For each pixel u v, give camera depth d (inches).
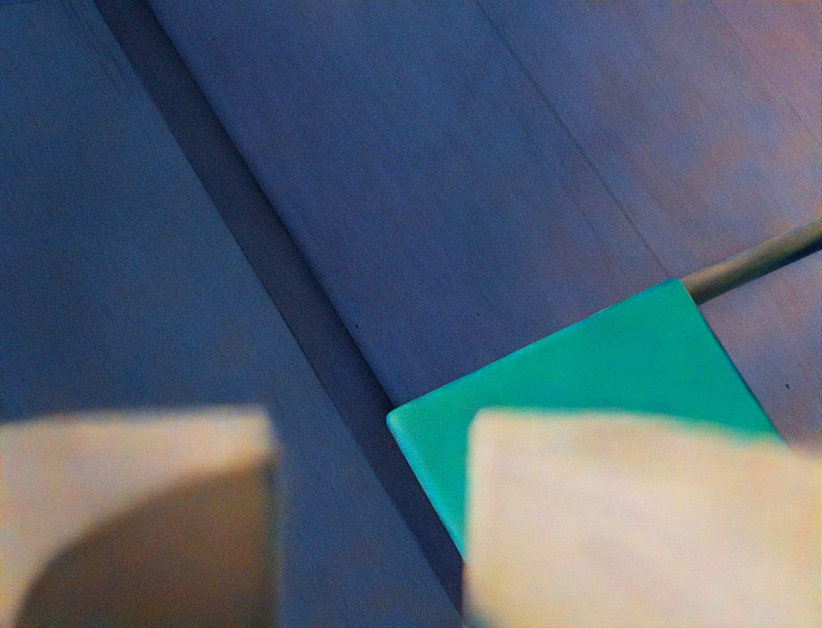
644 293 34.46
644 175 73.48
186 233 102.42
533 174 80.73
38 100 103.22
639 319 34.07
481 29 80.29
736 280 36.46
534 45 77.10
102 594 2.35
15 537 2.22
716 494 2.71
